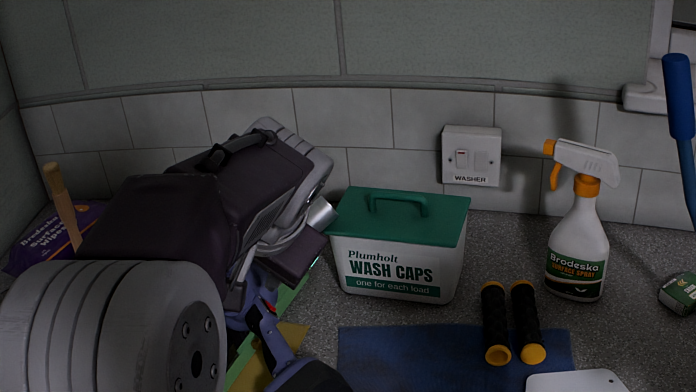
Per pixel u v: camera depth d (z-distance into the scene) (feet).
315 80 3.327
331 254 3.509
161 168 3.822
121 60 3.344
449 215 3.051
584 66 3.023
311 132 3.521
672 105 2.094
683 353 2.955
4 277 3.603
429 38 3.062
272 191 1.339
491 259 3.424
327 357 3.034
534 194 3.572
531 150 3.386
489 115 3.287
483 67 3.127
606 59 2.972
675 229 3.552
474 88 3.219
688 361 2.923
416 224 3.017
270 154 1.473
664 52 3.214
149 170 3.843
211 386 1.072
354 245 3.048
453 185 3.621
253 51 3.237
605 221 3.609
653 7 2.725
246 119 3.514
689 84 2.027
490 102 3.234
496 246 3.492
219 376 1.110
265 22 3.110
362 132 3.476
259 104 3.437
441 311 3.191
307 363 2.593
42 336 0.890
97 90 3.508
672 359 2.934
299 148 1.619
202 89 3.435
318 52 3.200
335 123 3.461
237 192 1.236
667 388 2.828
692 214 2.394
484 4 2.888
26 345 0.897
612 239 3.503
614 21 2.823
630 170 3.354
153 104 3.509
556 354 2.975
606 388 2.828
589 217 2.899
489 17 2.932
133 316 0.880
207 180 1.122
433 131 3.407
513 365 2.948
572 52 2.983
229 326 2.984
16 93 3.548
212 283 1.051
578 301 3.198
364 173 3.658
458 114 3.313
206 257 1.129
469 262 3.415
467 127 3.330
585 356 2.968
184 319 0.956
